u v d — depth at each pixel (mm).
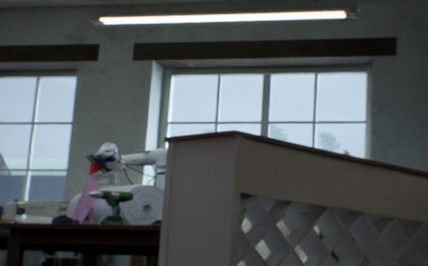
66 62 7619
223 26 7399
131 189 5379
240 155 2572
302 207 2931
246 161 2601
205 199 2590
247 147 2612
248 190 2591
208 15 6026
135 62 7471
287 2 7342
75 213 5258
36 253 7232
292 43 7248
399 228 3100
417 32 7072
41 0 7607
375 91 7021
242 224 4924
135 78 7436
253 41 7316
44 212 6448
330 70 7413
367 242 2996
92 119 7420
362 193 2954
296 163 2750
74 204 5676
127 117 7365
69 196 7294
